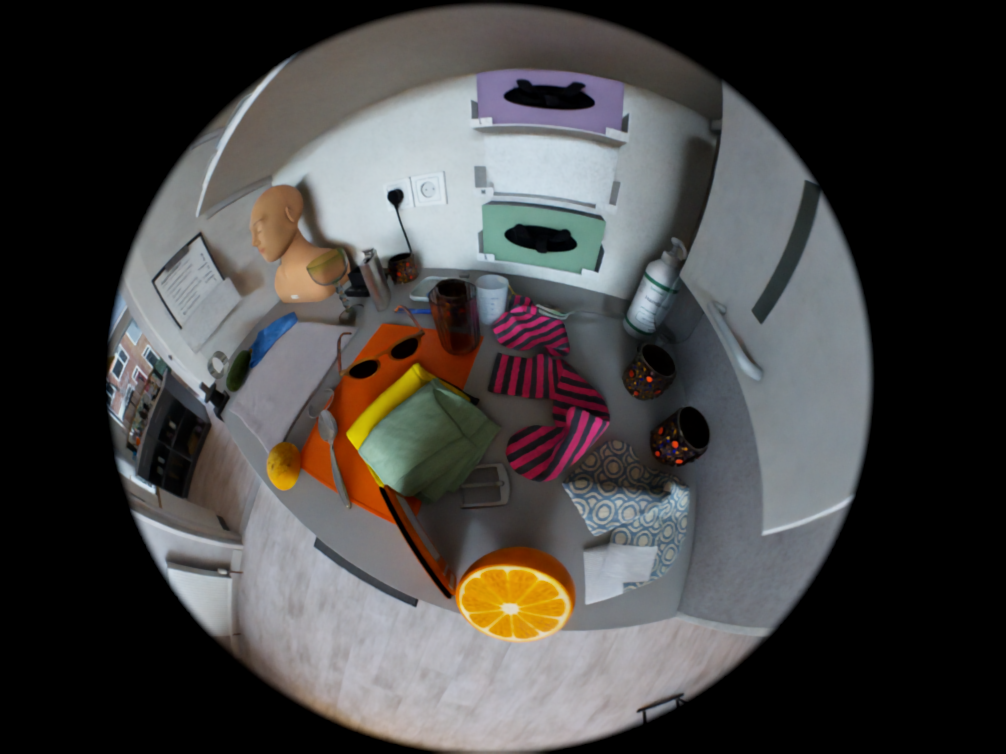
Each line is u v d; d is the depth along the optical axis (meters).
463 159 0.285
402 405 0.249
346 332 0.353
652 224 0.281
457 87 0.135
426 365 0.327
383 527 0.193
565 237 0.307
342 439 0.254
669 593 0.112
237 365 0.308
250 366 0.344
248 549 0.542
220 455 0.926
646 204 0.255
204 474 0.742
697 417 0.199
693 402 0.260
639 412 0.271
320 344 0.369
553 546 0.181
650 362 0.288
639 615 0.105
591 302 0.427
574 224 0.301
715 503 0.145
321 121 0.126
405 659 0.374
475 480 0.230
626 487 0.199
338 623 0.446
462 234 0.439
